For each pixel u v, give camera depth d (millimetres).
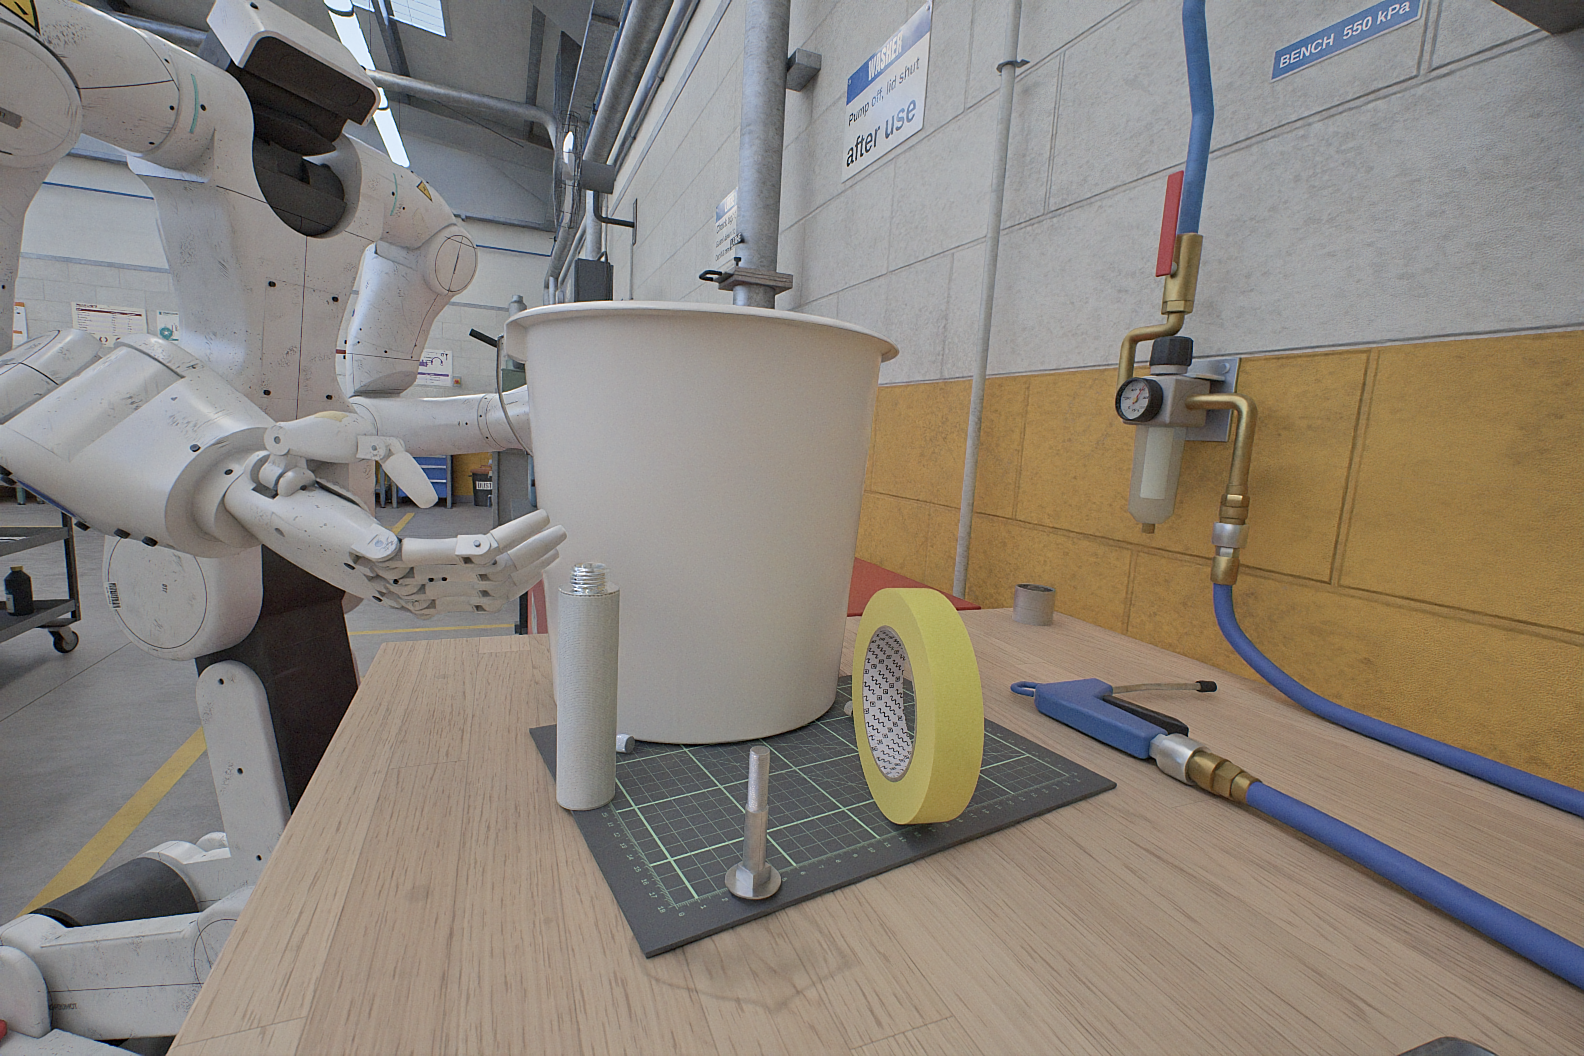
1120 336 784
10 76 484
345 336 7948
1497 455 487
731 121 2102
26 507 6492
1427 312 524
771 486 412
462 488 8661
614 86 3234
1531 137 471
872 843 343
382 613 3770
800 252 1620
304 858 312
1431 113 521
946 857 341
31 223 6815
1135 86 764
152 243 7183
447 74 7204
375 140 7772
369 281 920
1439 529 517
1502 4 436
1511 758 481
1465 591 504
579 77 4681
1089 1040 240
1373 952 291
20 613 2791
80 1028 800
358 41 4882
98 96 536
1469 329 501
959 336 1059
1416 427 530
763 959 268
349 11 4527
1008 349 956
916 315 1168
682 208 2670
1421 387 527
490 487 8452
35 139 508
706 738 432
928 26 1128
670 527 404
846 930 286
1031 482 915
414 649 594
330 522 339
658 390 389
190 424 361
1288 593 617
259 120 666
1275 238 627
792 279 1558
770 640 433
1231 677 648
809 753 436
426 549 344
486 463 8722
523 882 304
